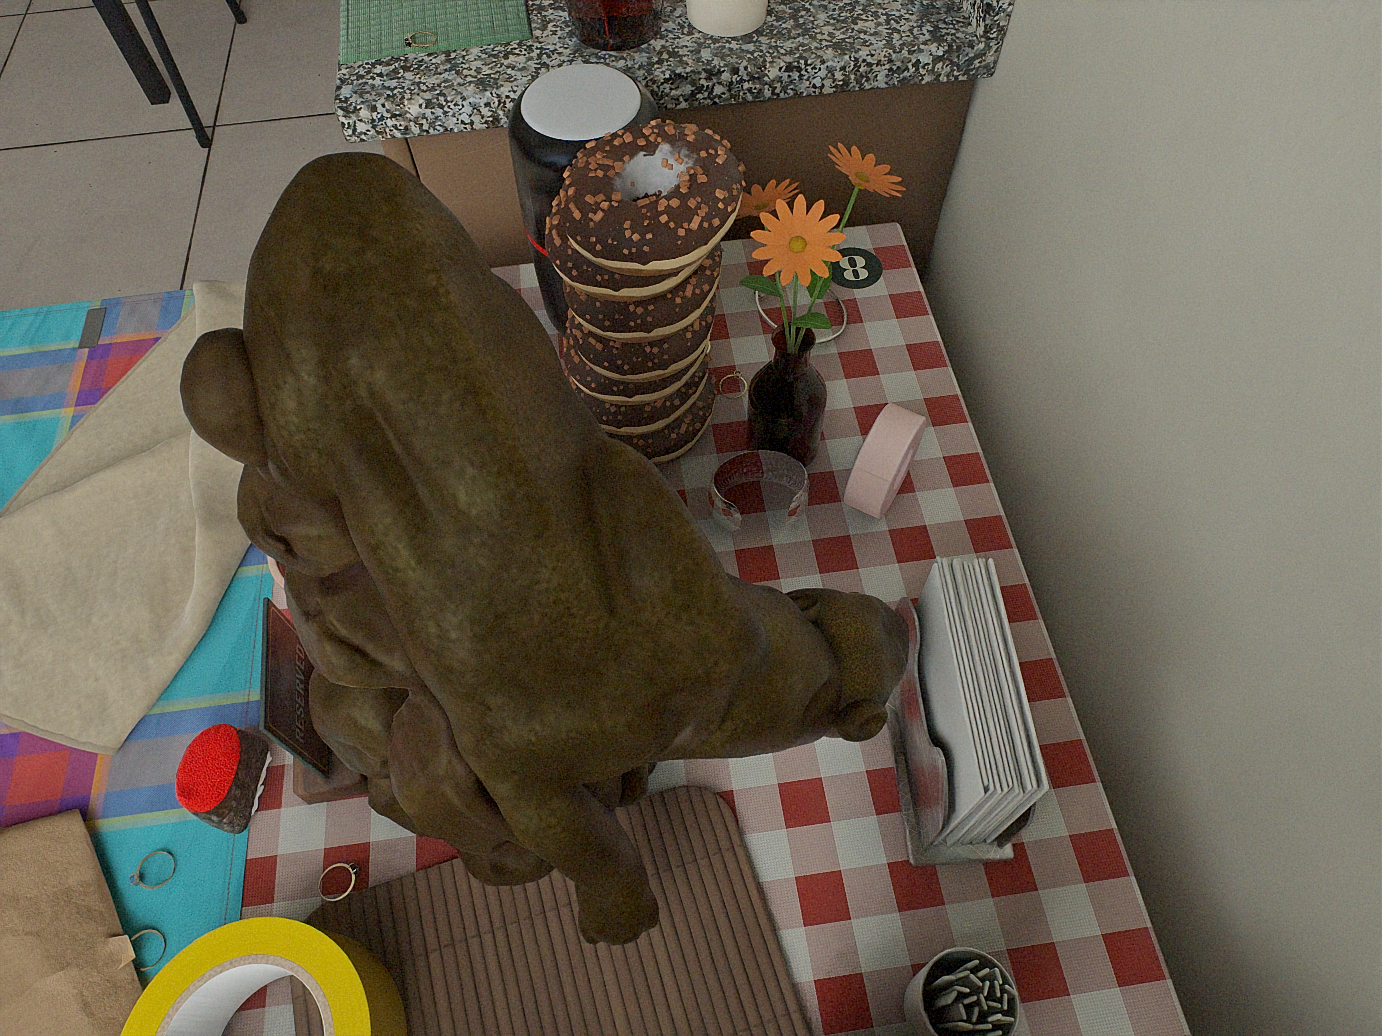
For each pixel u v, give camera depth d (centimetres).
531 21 68.5
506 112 65.8
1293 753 45.1
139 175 194.3
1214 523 49.2
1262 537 45.5
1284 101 40.3
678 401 59.1
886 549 60.0
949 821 46.5
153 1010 42.6
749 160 73.5
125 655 56.4
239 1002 46.8
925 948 48.0
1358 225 37.2
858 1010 46.7
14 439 65.8
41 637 57.4
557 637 33.4
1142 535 56.5
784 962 47.9
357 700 40.7
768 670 38.1
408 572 32.0
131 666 56.0
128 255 182.2
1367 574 39.0
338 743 42.6
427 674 33.7
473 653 32.6
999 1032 39.1
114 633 57.1
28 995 46.4
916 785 50.0
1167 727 56.4
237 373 30.6
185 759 50.0
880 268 72.5
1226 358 46.5
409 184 30.8
